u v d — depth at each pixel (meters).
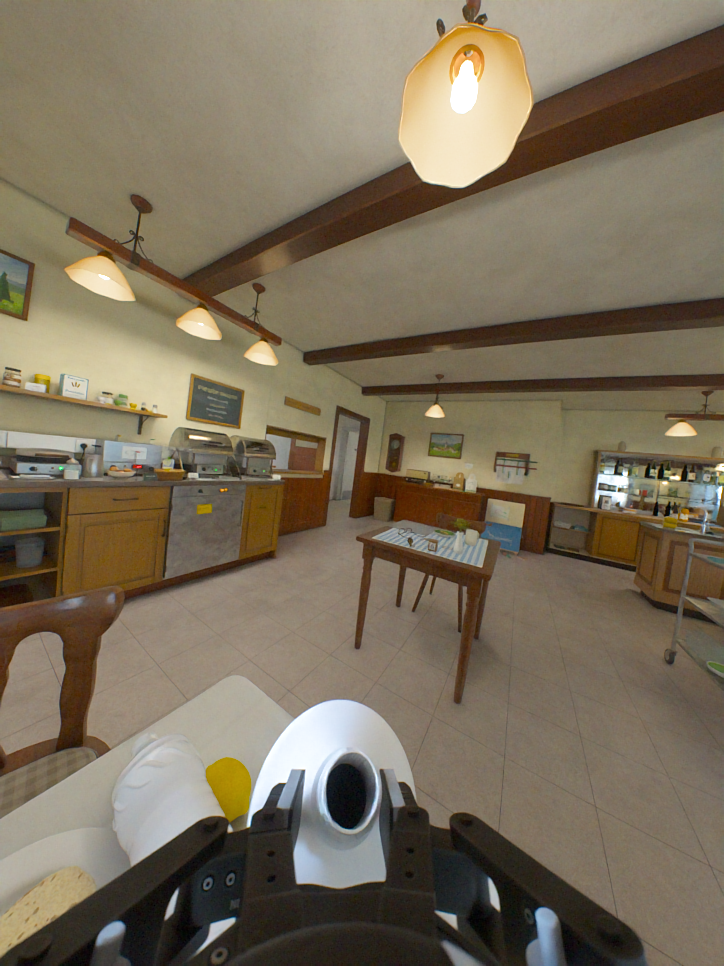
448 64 0.583
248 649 1.539
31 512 1.472
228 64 0.921
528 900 0.060
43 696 1.076
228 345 2.796
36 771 0.503
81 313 1.836
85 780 0.323
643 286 1.730
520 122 0.582
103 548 1.652
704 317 1.747
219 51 0.887
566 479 4.792
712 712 1.402
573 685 1.539
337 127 1.093
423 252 1.724
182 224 1.705
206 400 2.663
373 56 0.867
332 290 2.249
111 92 1.025
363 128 1.087
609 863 0.768
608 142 0.914
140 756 0.287
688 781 1.028
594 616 2.428
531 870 0.067
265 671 1.398
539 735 1.202
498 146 0.651
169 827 0.238
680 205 1.194
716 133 0.916
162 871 0.064
